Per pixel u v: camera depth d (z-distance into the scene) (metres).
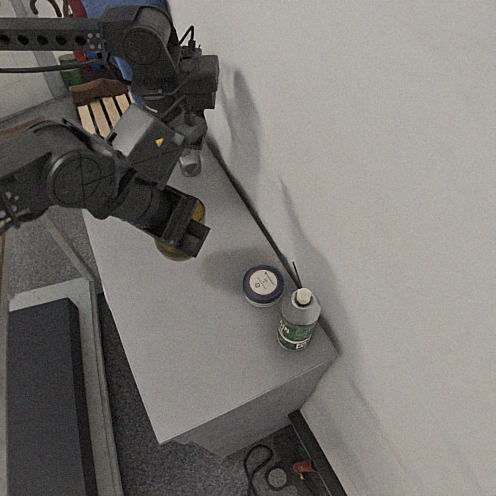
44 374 1.192
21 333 1.270
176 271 0.664
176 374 0.567
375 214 0.375
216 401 0.545
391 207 0.345
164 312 0.623
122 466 1.256
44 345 1.247
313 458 0.758
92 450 1.153
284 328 0.524
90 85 1.587
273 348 0.588
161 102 0.528
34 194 0.322
